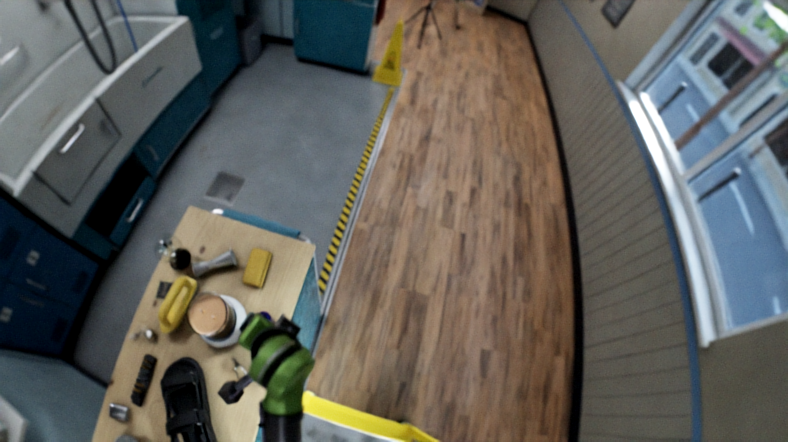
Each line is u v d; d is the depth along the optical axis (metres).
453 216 2.086
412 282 1.802
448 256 1.932
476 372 1.612
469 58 3.236
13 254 0.720
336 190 1.996
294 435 0.266
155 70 1.310
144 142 1.448
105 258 1.330
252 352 0.337
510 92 3.054
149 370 0.568
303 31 2.252
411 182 2.150
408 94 2.632
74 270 1.110
